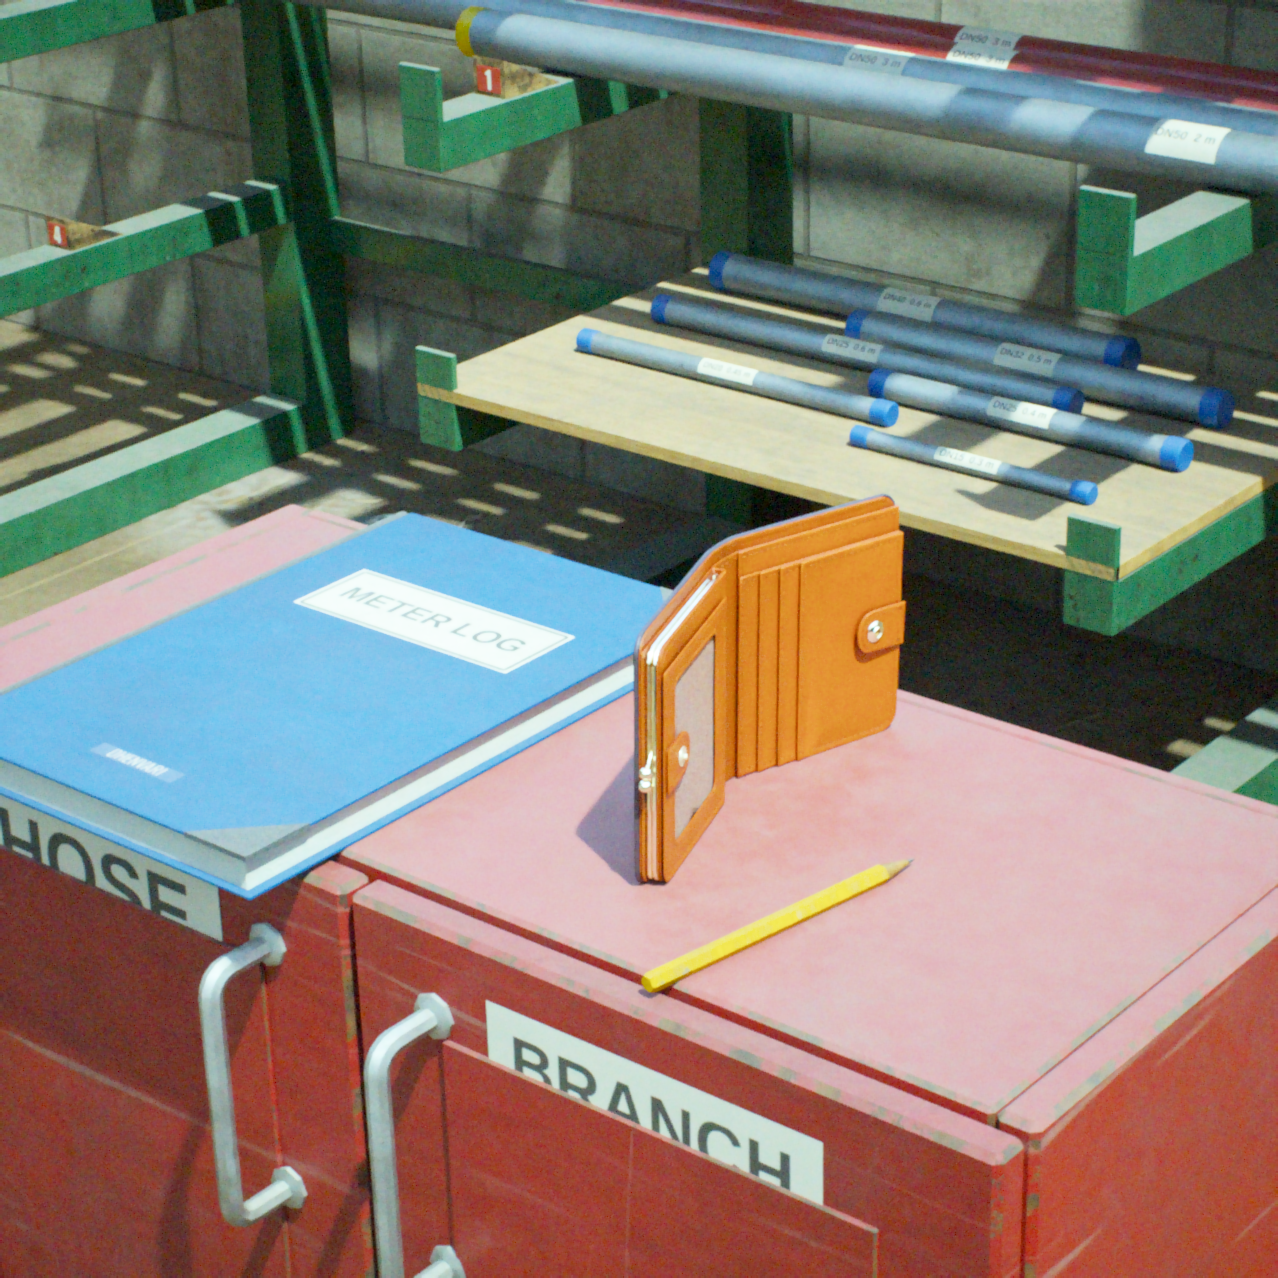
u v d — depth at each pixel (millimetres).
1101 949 1124
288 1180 1273
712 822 1224
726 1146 1091
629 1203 1135
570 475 4444
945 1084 1043
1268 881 1168
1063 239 3745
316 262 4494
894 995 1098
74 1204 1394
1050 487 3164
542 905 1165
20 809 1313
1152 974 1107
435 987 1169
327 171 4465
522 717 1288
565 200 4263
